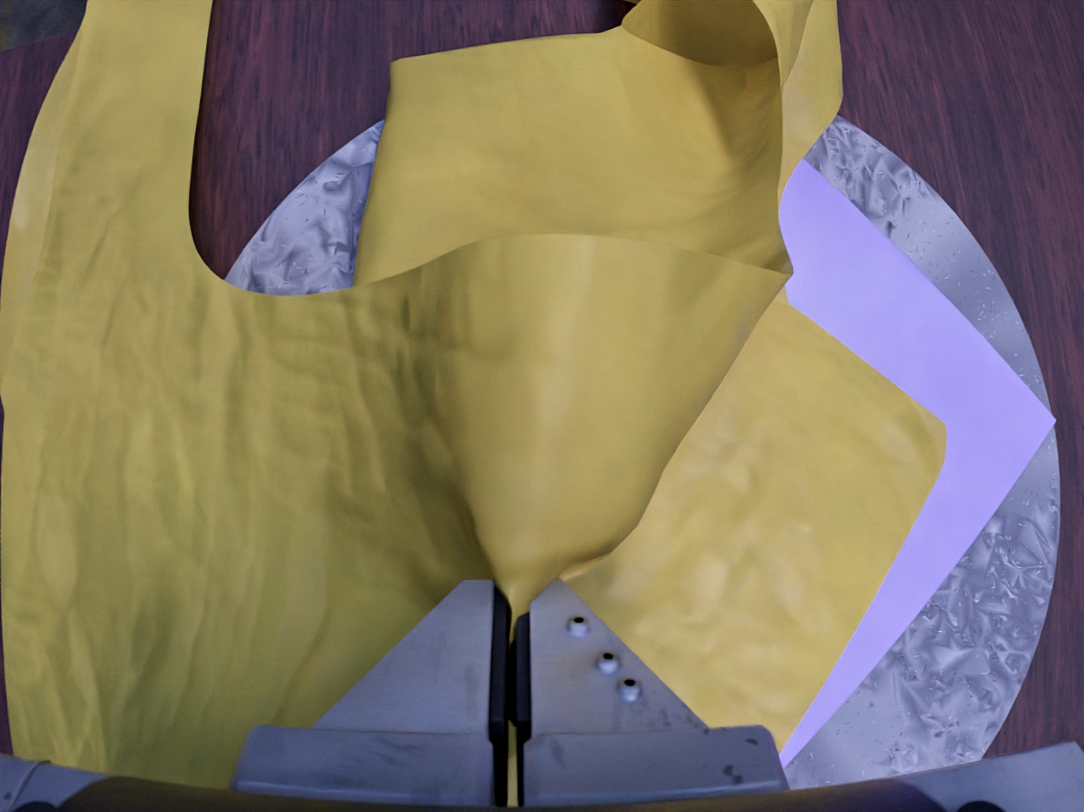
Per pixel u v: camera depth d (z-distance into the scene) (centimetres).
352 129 24.2
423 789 7.6
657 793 7.6
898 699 22.4
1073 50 25.2
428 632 10.8
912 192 24.1
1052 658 22.8
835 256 22.9
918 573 21.9
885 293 22.8
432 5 24.8
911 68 24.8
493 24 24.7
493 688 10.0
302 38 24.6
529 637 11.0
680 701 9.4
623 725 9.0
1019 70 25.0
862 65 24.8
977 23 25.2
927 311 22.7
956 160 24.5
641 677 9.9
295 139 24.2
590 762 8.0
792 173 23.1
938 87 24.8
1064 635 22.9
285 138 24.2
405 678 9.8
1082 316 24.0
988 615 22.7
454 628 10.9
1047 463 23.3
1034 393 23.5
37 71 24.4
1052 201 24.4
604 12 24.8
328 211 23.8
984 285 23.9
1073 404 23.7
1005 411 22.5
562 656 10.3
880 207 24.1
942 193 24.4
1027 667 22.6
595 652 10.4
